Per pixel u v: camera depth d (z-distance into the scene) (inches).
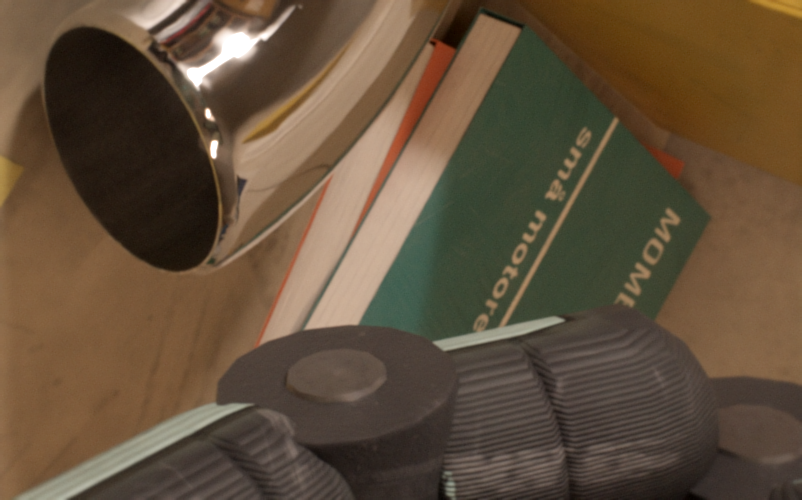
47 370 14.21
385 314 16.16
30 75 12.36
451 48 16.23
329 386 3.85
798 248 23.16
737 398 4.65
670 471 3.99
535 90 16.70
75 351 14.43
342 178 16.59
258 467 3.48
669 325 24.27
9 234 12.98
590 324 4.22
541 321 4.34
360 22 11.40
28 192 12.95
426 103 16.31
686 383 4.06
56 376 14.36
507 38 16.00
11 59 12.11
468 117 15.92
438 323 17.30
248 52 10.88
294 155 11.26
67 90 12.45
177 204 13.01
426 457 3.71
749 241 23.73
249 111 10.80
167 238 12.65
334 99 11.43
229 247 11.29
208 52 10.73
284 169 11.22
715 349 23.63
